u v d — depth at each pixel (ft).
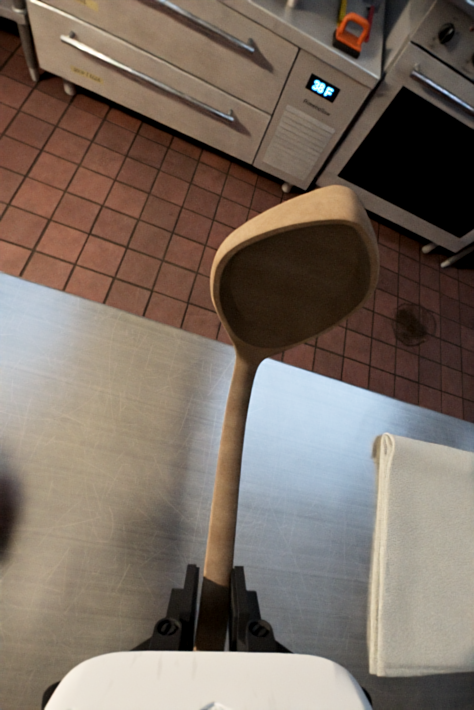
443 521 1.165
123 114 4.826
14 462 0.818
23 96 4.370
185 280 4.405
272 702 0.301
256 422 1.059
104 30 3.635
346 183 4.888
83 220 4.166
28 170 4.113
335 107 3.893
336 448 1.127
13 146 4.130
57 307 0.955
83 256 4.038
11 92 4.328
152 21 3.447
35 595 0.759
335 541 1.035
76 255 4.013
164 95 4.143
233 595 0.514
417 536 1.114
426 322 5.704
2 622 0.727
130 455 0.911
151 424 0.952
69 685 0.306
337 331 5.004
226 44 3.513
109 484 0.875
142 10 3.373
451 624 1.064
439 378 5.439
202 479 0.956
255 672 0.332
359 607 1.001
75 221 4.128
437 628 1.043
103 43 3.728
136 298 4.115
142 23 3.480
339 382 1.205
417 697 0.982
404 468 1.156
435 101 3.678
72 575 0.793
